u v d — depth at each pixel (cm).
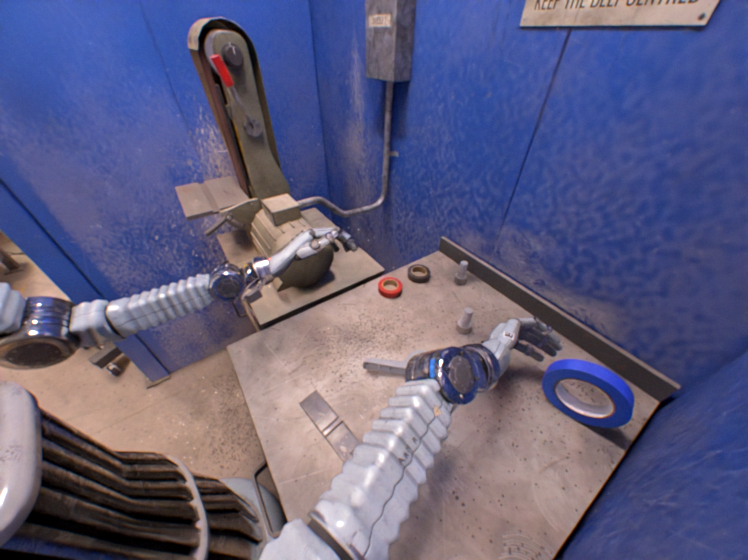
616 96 44.1
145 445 125.5
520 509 40.8
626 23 40.2
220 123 83.7
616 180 48.0
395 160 93.8
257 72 75.6
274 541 22.1
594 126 47.7
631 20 39.8
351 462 26.8
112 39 79.8
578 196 53.5
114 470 46.5
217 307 146.0
